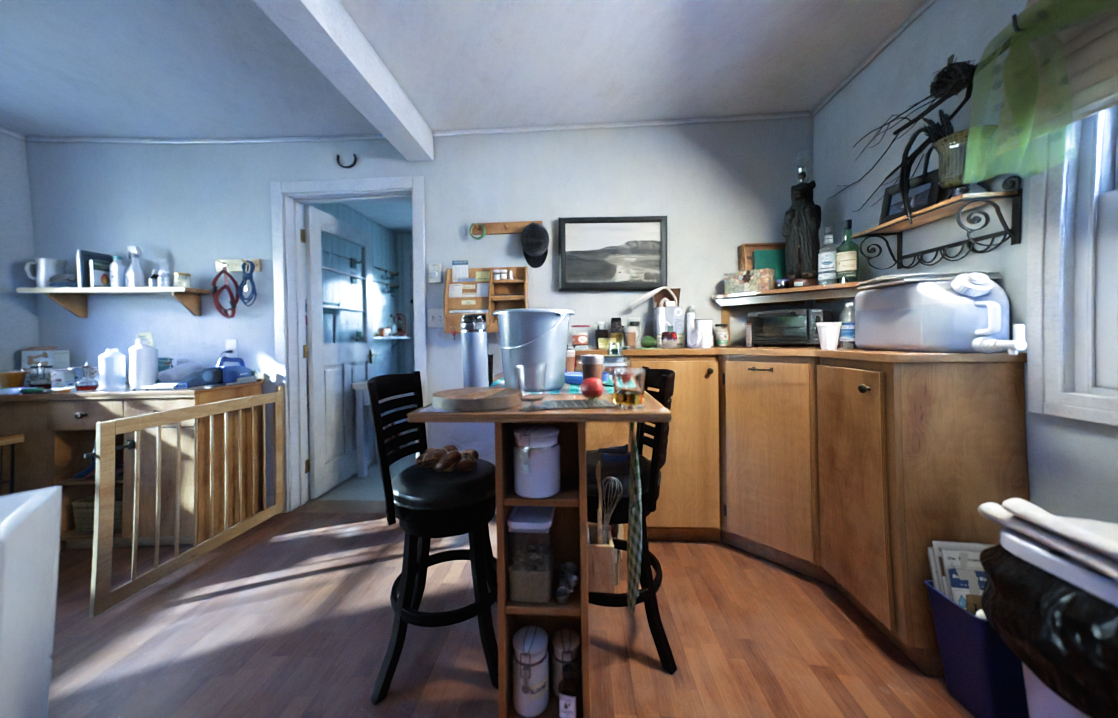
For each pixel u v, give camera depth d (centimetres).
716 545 208.0
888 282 142.7
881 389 135.9
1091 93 111.1
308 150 256.0
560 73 196.7
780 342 205.2
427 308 251.8
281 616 162.2
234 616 164.0
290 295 260.0
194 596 178.3
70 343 267.0
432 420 97.6
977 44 146.2
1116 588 85.4
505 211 248.1
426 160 249.4
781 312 201.5
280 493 250.4
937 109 159.0
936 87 143.9
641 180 242.5
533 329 129.2
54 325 267.5
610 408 100.7
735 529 198.6
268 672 136.6
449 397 102.4
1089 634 87.2
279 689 130.1
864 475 144.0
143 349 226.1
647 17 164.0
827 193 222.7
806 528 175.4
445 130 248.6
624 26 168.2
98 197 264.9
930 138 147.5
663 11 161.3
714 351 203.9
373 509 257.8
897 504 132.8
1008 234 132.4
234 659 143.0
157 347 263.6
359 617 159.4
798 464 177.1
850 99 205.5
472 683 128.4
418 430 160.6
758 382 189.1
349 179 252.8
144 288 242.6
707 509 205.0
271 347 258.8
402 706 121.8
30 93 222.2
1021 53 126.9
